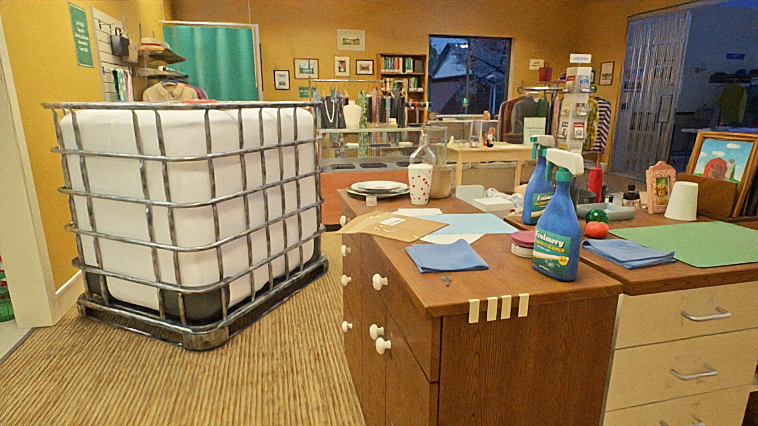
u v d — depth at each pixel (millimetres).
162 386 1902
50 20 2605
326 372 2001
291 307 2620
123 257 2252
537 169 1312
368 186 1771
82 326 2399
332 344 2228
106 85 3403
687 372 1061
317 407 1774
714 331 1048
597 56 7436
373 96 5722
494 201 1704
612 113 7187
